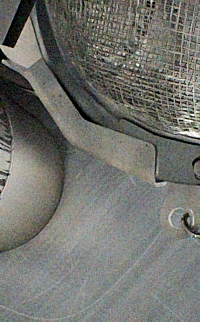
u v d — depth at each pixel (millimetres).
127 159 119
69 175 381
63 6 106
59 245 377
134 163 119
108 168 376
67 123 122
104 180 375
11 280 381
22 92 396
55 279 374
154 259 362
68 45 110
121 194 372
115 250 368
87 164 379
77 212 377
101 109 122
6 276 382
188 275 356
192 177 116
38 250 379
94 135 121
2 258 384
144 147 118
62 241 376
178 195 124
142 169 118
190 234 122
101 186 375
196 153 116
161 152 118
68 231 376
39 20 125
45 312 373
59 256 376
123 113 120
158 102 105
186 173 117
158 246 362
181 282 356
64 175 382
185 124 108
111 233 370
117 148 119
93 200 375
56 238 378
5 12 98
